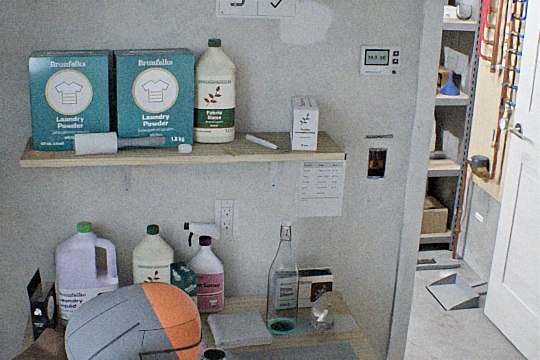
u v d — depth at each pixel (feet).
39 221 6.588
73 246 6.268
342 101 6.718
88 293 6.380
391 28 6.568
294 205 6.980
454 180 14.573
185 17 6.217
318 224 7.091
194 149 6.116
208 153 6.028
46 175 6.458
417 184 7.086
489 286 11.966
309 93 6.638
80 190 6.560
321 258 7.221
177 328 3.866
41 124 5.862
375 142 6.911
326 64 6.575
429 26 6.575
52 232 6.645
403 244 7.281
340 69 6.613
